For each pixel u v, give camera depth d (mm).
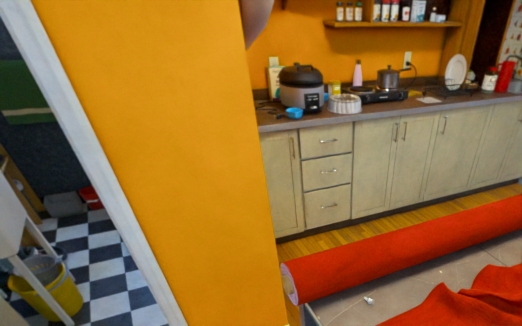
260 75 2362
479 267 1147
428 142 2748
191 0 907
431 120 2624
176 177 1169
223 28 976
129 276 2390
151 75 965
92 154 1005
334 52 2496
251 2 1006
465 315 948
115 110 976
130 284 2329
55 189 2943
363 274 983
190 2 908
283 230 2608
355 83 2585
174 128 1074
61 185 2945
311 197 2539
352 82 2683
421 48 2794
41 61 840
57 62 850
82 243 2655
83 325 2046
